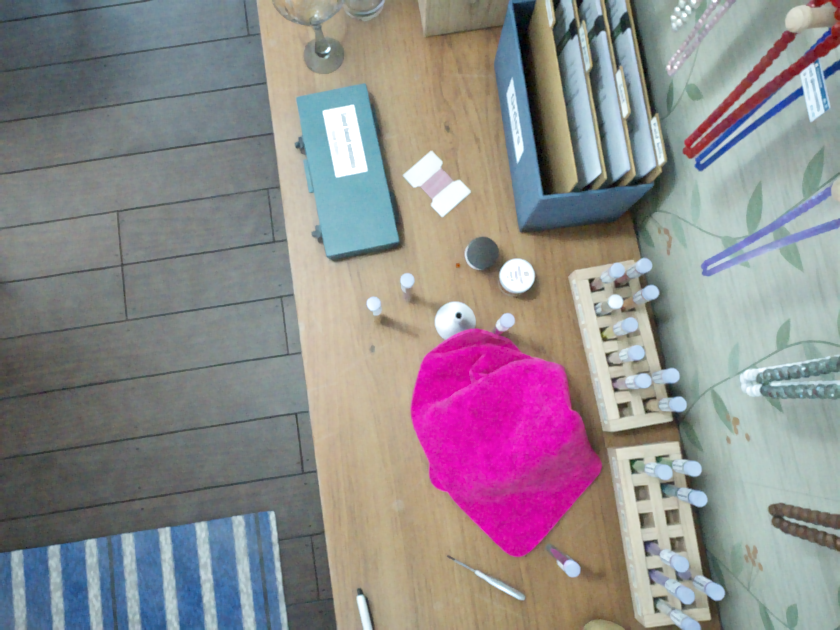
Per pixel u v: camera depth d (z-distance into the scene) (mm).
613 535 728
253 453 1532
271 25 832
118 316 1588
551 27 655
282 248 1611
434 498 737
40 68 1695
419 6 826
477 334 732
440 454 724
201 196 1635
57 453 1537
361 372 760
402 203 793
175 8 1719
